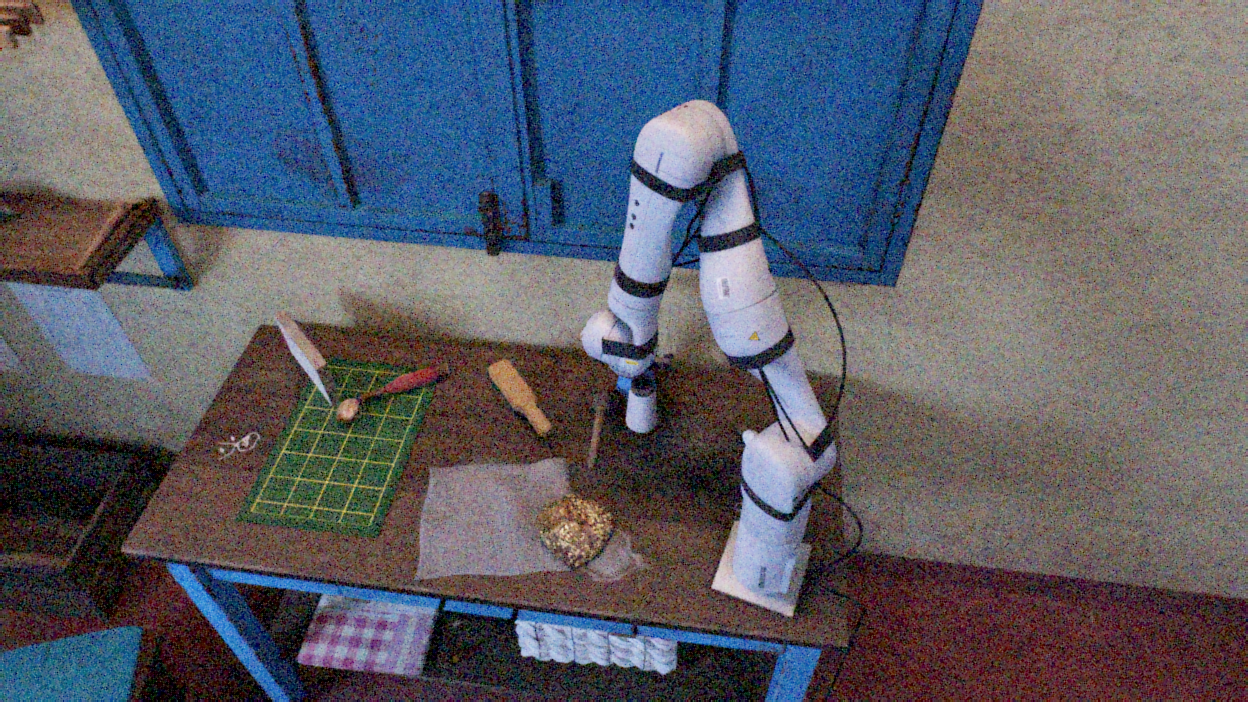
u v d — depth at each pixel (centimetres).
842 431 172.0
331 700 188.9
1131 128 116.7
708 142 92.8
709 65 119.2
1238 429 155.8
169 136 141.1
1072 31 108.4
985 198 128.0
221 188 150.4
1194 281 133.5
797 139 127.2
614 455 145.5
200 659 195.5
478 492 139.8
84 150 146.1
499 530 134.6
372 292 161.7
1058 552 192.0
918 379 158.0
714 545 133.3
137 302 173.7
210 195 150.6
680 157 91.8
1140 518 178.9
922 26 111.7
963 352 151.5
